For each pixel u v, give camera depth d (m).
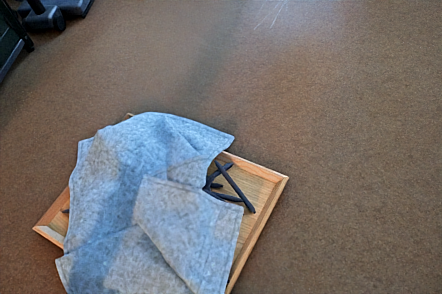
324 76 0.914
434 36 0.928
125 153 0.779
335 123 0.830
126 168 0.762
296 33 1.020
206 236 0.677
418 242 0.657
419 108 0.815
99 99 1.003
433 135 0.772
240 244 0.697
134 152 0.779
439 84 0.843
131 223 0.724
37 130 0.976
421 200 0.698
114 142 0.802
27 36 1.139
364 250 0.664
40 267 0.752
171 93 0.970
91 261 0.694
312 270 0.660
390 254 0.653
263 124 0.862
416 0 1.014
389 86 0.863
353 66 0.917
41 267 0.751
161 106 0.950
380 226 0.684
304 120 0.849
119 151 0.786
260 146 0.829
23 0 1.355
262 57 0.989
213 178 0.736
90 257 0.696
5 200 0.863
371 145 0.783
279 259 0.681
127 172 0.759
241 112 0.894
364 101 0.851
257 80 0.945
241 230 0.713
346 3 1.057
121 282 0.667
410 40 0.934
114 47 1.122
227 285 0.645
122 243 0.703
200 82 0.975
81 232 0.712
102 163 0.801
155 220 0.687
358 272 0.645
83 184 0.814
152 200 0.708
